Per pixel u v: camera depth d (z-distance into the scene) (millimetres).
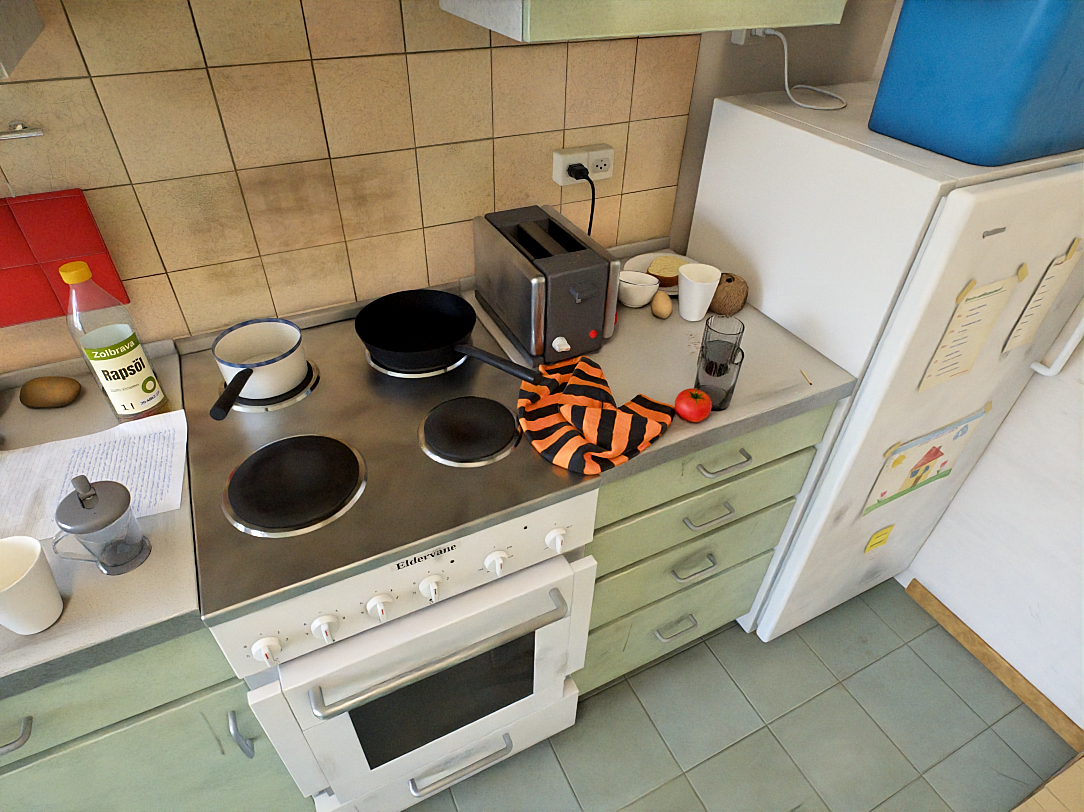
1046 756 1481
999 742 1505
